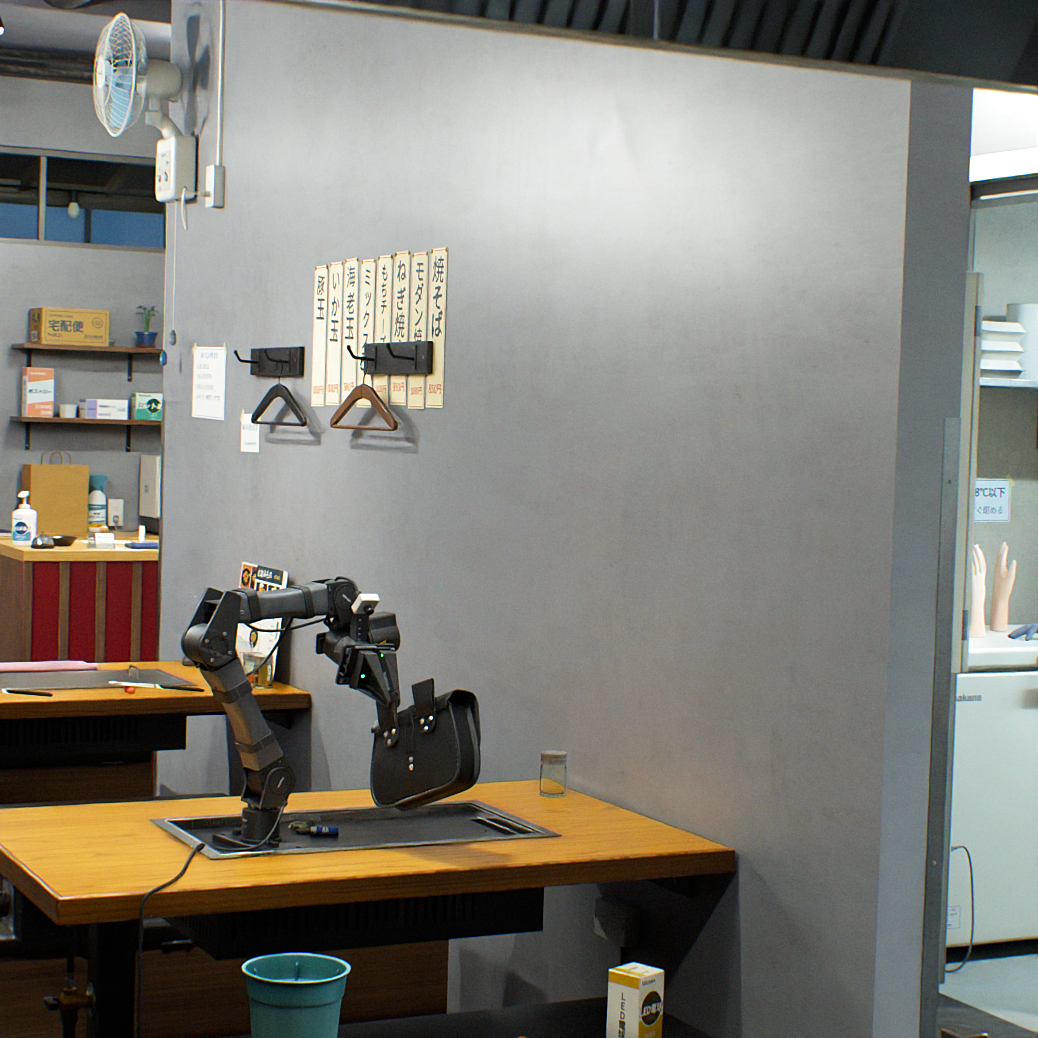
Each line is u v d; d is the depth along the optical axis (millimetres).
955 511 3318
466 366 4662
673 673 3856
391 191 5047
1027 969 5658
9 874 3407
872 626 3313
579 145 4196
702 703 3765
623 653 4023
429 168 4848
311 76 5530
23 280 9418
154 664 5977
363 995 4337
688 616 3810
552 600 4286
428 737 3473
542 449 4331
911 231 3252
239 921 3474
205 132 6320
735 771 3666
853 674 3357
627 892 4003
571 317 4221
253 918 3648
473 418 4628
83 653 7659
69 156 9523
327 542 5404
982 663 5663
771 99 3580
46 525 9332
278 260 5745
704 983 3753
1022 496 6480
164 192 6408
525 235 4407
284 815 3816
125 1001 3521
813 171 3467
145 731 5517
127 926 3515
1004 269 6401
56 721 5411
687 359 3820
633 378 3996
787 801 3522
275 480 5754
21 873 3335
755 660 3612
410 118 4948
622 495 4030
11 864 3396
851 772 3360
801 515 3491
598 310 4121
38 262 9443
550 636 4293
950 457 3307
